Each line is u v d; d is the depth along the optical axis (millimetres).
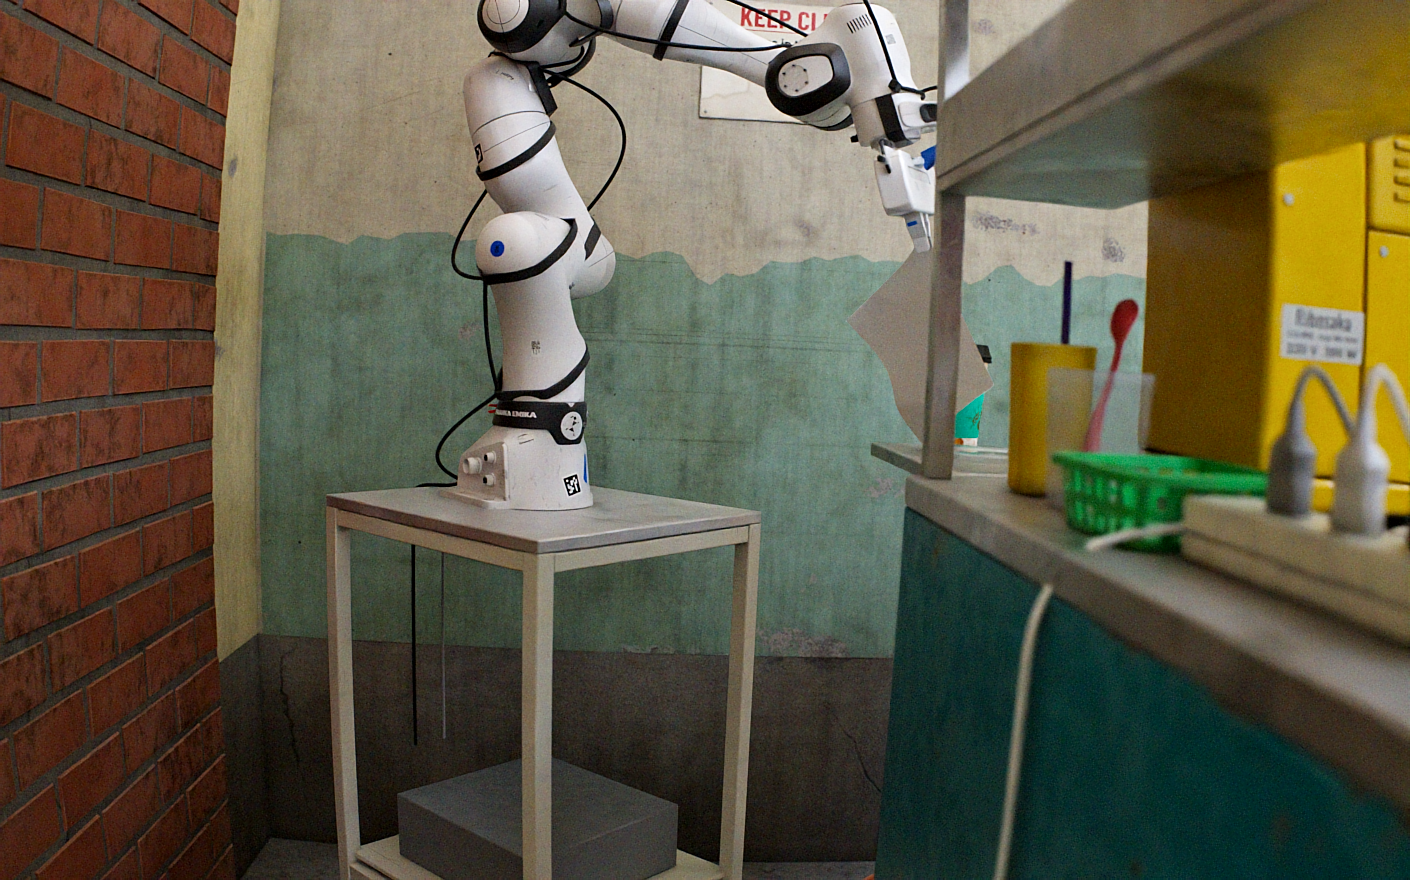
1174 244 945
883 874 1075
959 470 1145
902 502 2047
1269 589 547
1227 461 840
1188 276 916
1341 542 484
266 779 2023
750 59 1464
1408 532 459
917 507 1024
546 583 1251
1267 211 773
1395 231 773
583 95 1929
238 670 1881
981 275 2013
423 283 1945
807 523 2039
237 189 1769
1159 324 979
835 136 1967
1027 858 681
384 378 1958
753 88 1944
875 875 1109
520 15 1375
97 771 1297
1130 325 876
